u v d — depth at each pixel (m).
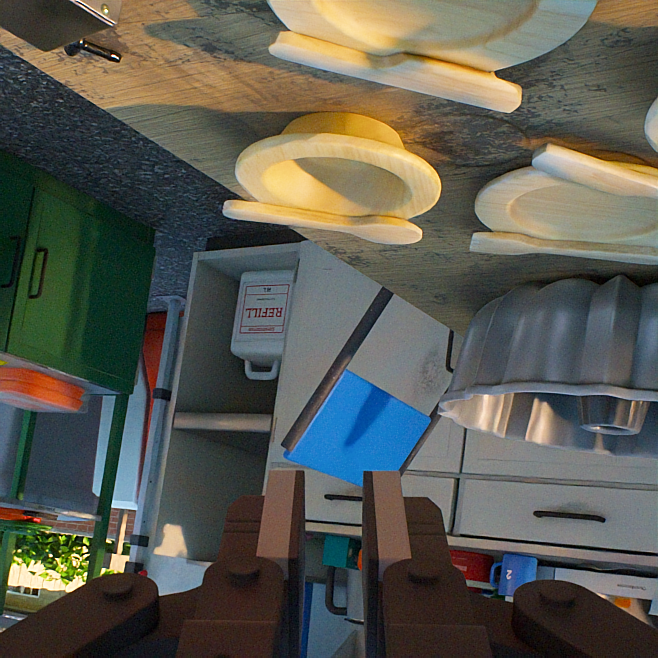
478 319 0.803
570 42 0.463
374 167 0.610
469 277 0.806
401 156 0.539
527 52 0.453
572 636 0.140
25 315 2.784
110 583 0.154
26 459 3.342
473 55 0.462
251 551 0.175
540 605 0.147
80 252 2.931
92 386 3.058
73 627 0.146
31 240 2.792
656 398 0.683
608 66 0.478
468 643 0.130
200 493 3.216
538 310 0.738
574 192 0.610
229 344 3.300
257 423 2.910
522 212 0.649
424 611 0.147
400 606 0.148
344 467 1.797
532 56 0.456
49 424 3.748
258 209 0.627
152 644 0.152
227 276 3.278
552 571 2.477
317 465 1.725
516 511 2.395
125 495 4.312
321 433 1.676
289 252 2.964
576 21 0.425
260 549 0.167
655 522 2.208
